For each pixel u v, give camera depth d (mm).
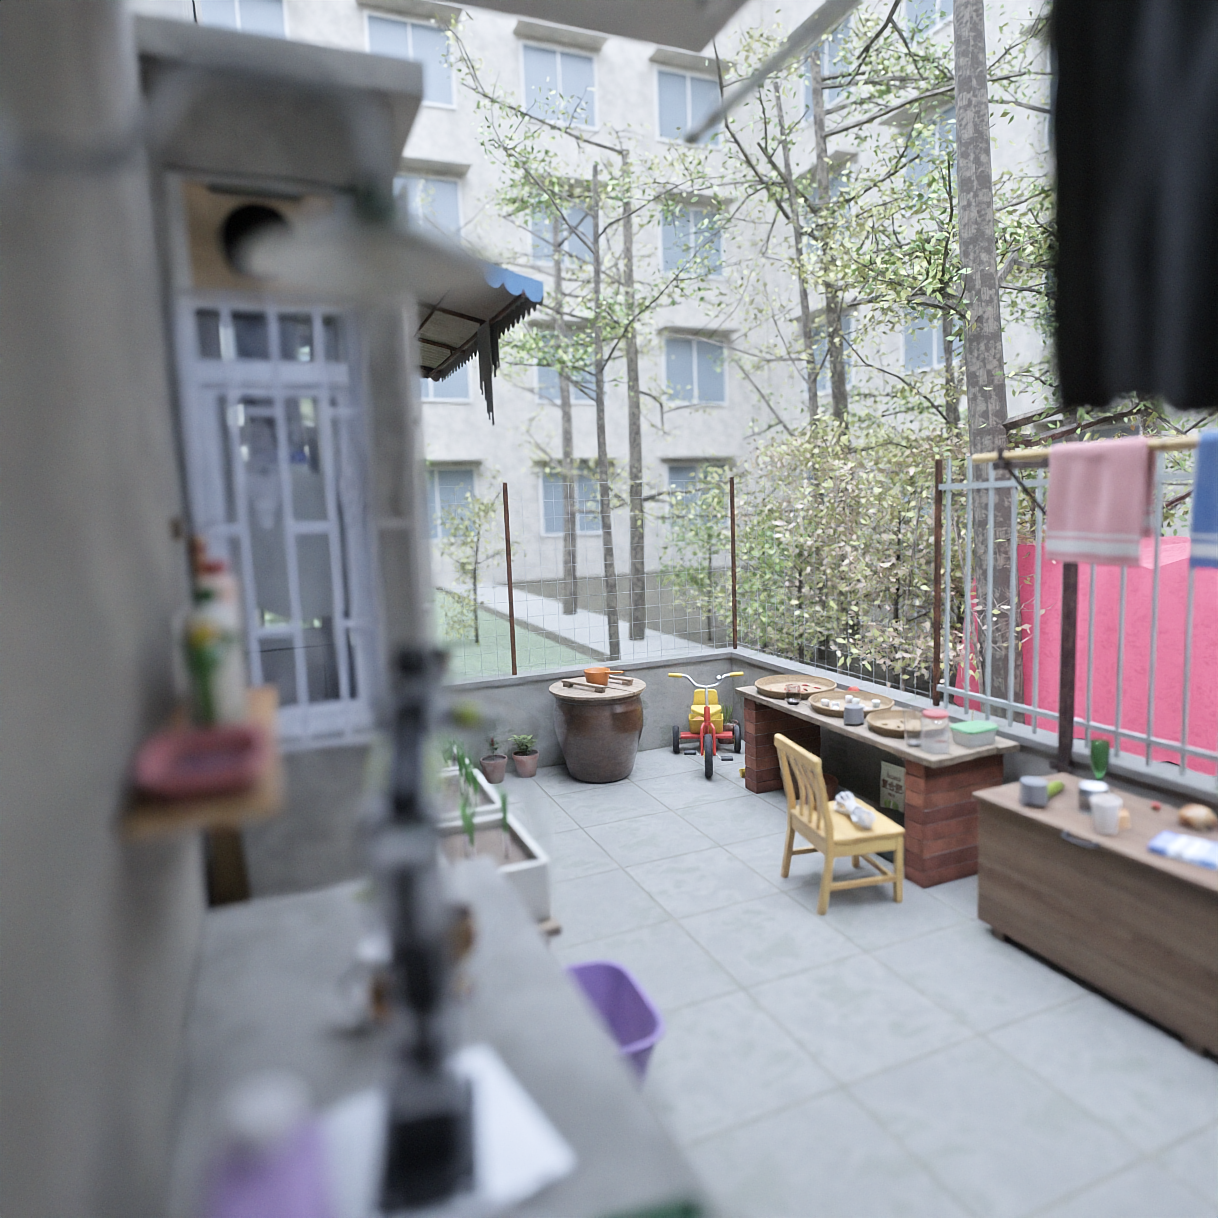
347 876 2148
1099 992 2595
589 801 4425
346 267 853
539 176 8387
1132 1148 1977
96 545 934
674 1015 2554
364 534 2142
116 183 1320
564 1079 1141
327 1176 718
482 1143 1005
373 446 2073
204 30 1789
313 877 2114
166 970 1164
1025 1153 1974
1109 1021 2450
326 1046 1231
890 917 3098
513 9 1897
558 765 5060
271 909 1667
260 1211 657
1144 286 865
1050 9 831
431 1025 984
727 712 5358
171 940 1230
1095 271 821
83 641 833
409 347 2234
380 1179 956
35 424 722
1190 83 934
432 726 1028
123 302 1288
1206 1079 2197
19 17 787
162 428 1663
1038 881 2726
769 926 3065
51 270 830
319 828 2108
